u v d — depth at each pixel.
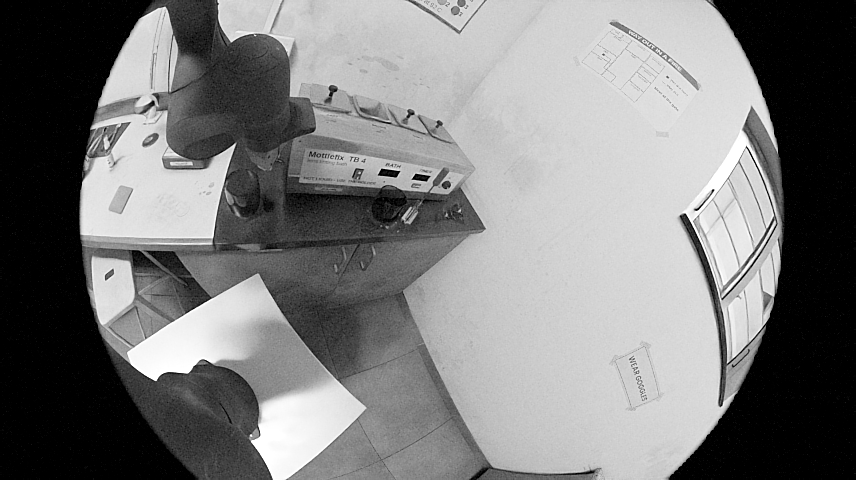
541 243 0.687
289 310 0.791
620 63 0.399
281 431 0.183
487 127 0.852
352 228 0.499
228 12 0.196
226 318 0.261
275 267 0.465
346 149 0.419
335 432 0.243
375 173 0.519
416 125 0.629
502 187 0.809
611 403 0.373
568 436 0.446
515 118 0.749
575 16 0.465
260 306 0.329
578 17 0.457
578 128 0.567
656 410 0.205
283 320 0.345
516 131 0.750
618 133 0.464
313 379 0.302
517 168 0.757
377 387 0.918
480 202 0.890
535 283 0.697
